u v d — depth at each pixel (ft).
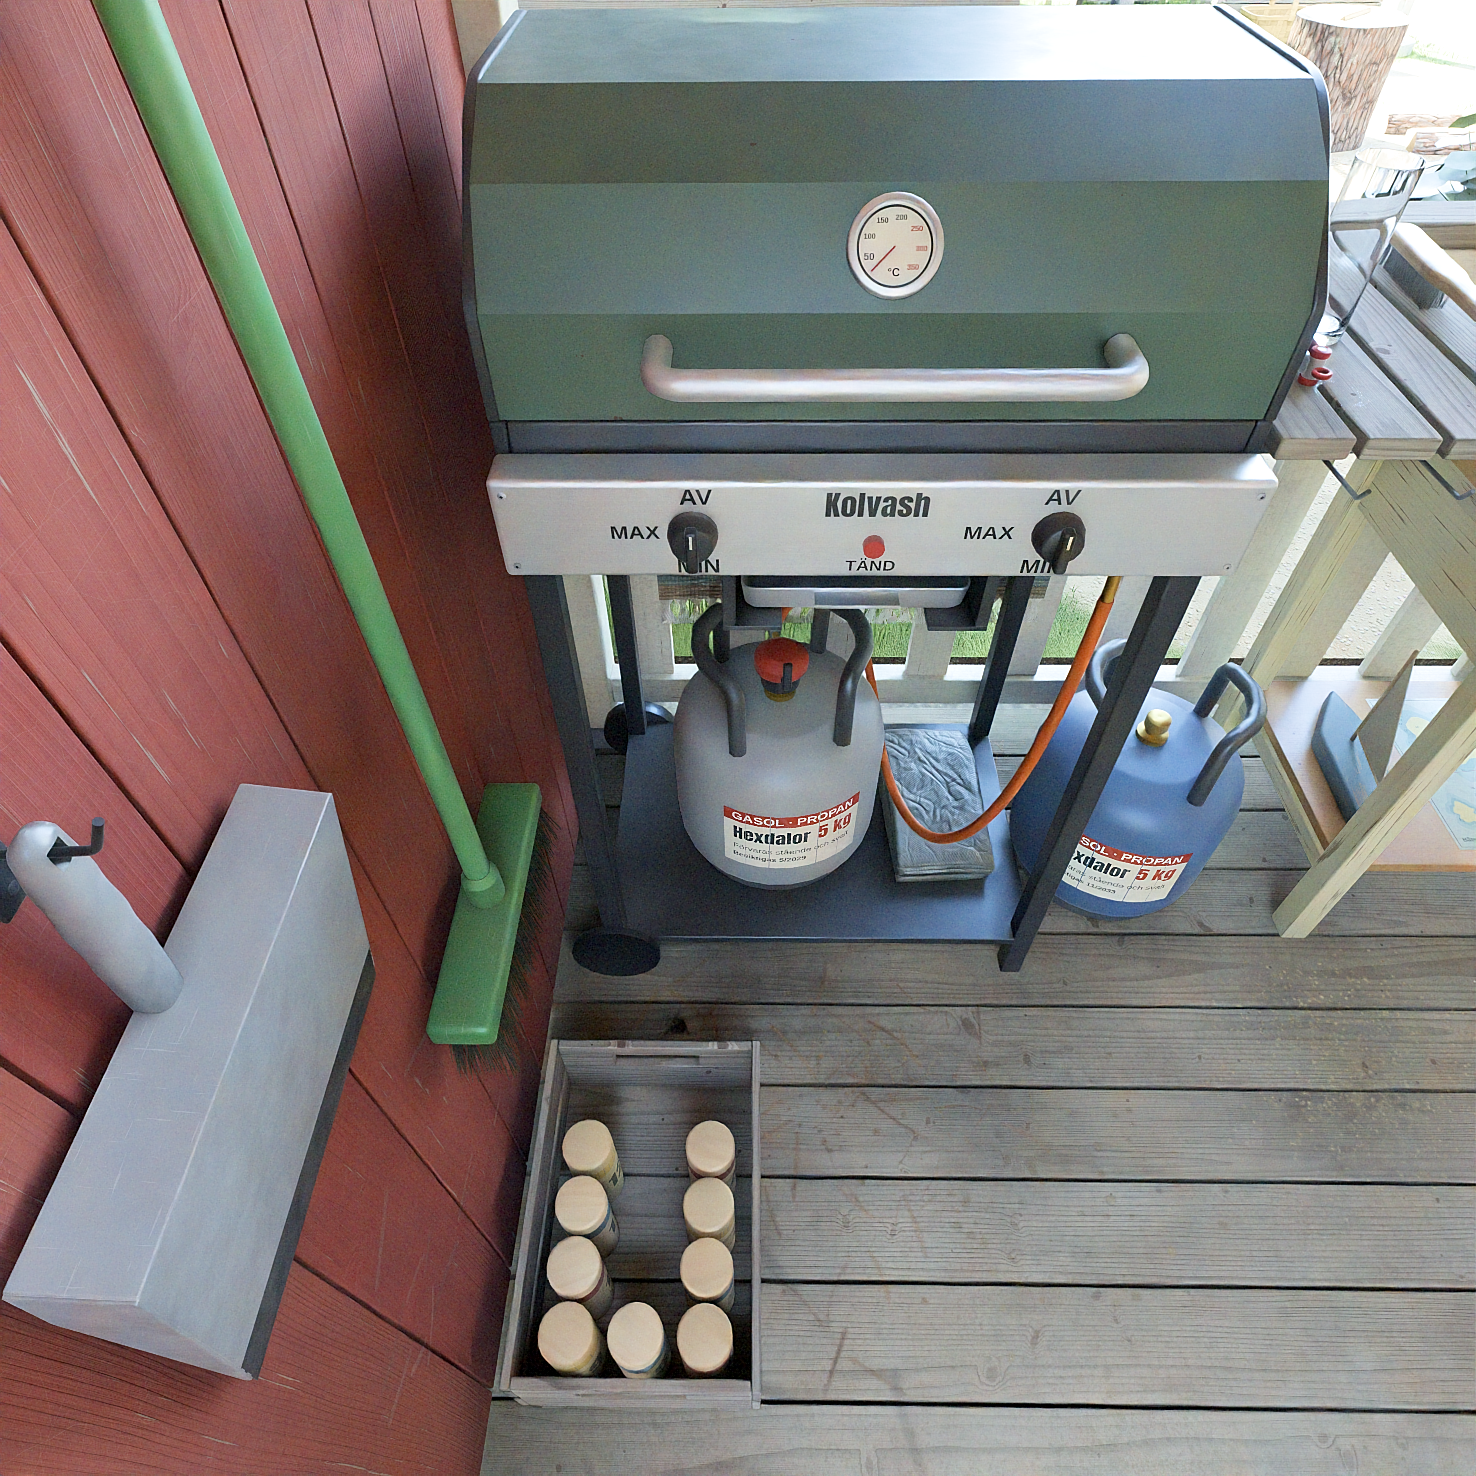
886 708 5.837
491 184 2.150
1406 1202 3.921
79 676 1.317
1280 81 2.181
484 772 3.333
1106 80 2.188
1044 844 3.940
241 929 1.486
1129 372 2.104
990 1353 3.579
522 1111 3.916
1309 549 4.512
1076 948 4.720
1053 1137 4.108
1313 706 5.021
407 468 2.573
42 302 1.245
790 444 2.458
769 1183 3.992
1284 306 2.186
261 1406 1.819
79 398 1.315
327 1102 1.913
